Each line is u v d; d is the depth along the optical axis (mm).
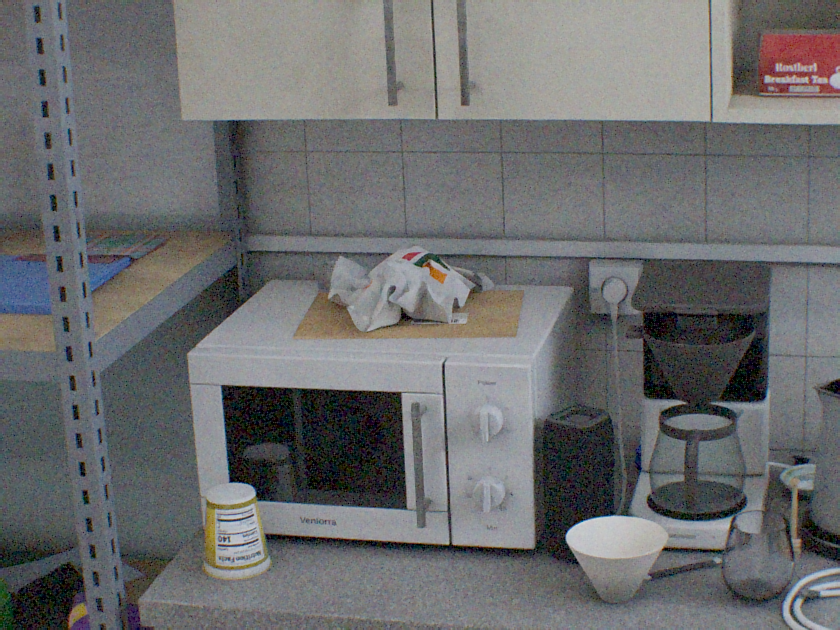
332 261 2503
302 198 2631
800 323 2501
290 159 2617
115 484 2860
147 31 2611
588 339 2588
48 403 2846
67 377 2107
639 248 2511
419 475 2198
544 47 2138
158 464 2828
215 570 2233
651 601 2108
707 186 2476
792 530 2193
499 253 2565
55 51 1985
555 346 2345
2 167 2739
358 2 2178
